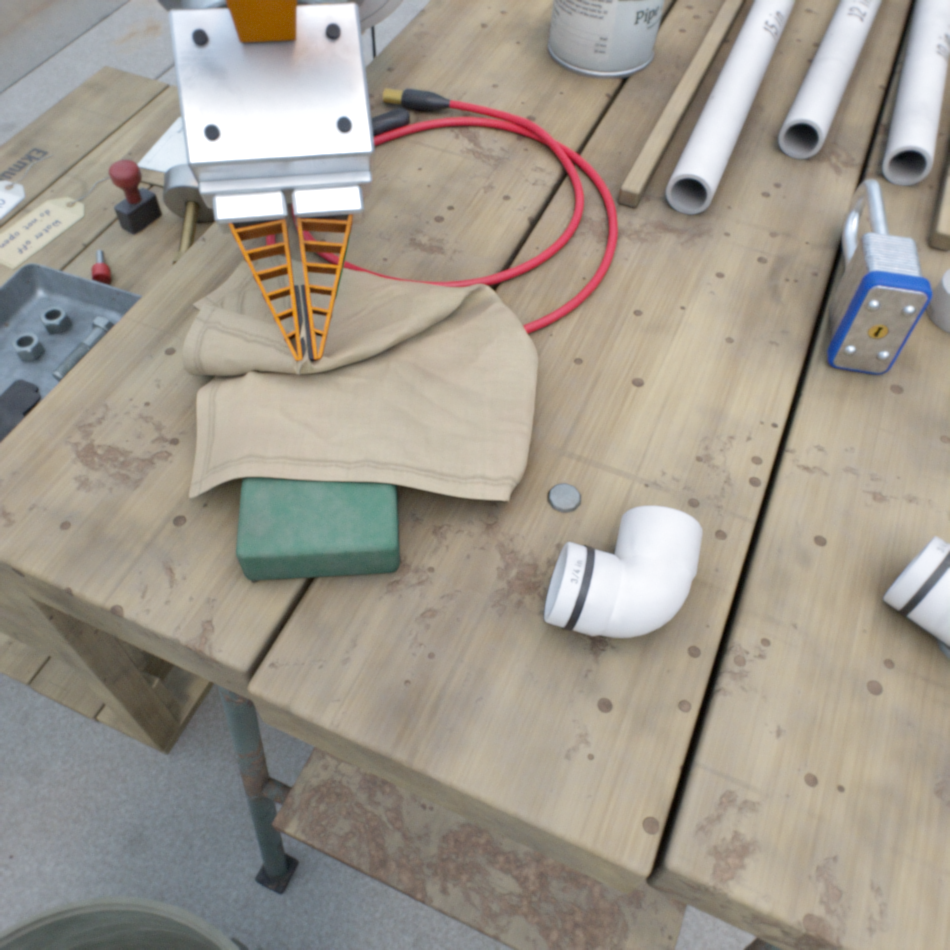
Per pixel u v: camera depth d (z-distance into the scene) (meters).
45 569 0.357
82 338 0.840
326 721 0.323
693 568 0.336
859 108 0.566
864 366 0.424
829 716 0.327
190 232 0.899
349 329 0.416
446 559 0.364
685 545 0.334
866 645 0.345
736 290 0.463
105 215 0.953
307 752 1.074
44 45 2.042
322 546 0.339
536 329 0.440
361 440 0.367
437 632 0.344
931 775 0.315
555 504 0.378
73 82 1.938
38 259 0.909
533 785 0.310
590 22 0.554
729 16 0.609
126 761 1.064
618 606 0.322
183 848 1.007
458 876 0.742
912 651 0.344
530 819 0.304
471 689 0.331
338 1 0.353
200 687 1.100
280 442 0.365
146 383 0.417
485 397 0.399
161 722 1.020
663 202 0.505
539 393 0.418
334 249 0.372
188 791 1.044
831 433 0.407
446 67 0.585
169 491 0.381
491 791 0.309
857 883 0.294
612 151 0.534
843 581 0.361
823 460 0.398
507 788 0.310
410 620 0.347
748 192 0.512
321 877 0.992
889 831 0.304
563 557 0.347
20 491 0.380
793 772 0.315
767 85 0.580
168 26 2.080
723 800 0.309
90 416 0.405
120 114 1.064
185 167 0.894
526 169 0.521
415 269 0.468
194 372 0.404
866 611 0.353
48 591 0.367
